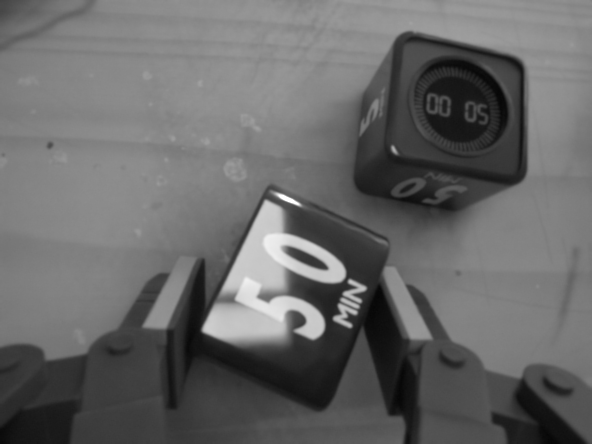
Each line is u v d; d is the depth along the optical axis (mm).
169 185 158
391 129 134
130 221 153
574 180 185
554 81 195
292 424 146
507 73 147
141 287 148
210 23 175
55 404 74
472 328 163
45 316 142
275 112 171
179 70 169
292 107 172
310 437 146
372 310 120
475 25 196
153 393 70
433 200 162
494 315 166
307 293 106
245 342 101
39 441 75
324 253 109
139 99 163
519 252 173
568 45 201
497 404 80
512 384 86
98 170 155
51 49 163
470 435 61
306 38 181
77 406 75
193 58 171
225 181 161
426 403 72
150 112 163
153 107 164
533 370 82
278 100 172
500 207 177
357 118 176
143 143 160
